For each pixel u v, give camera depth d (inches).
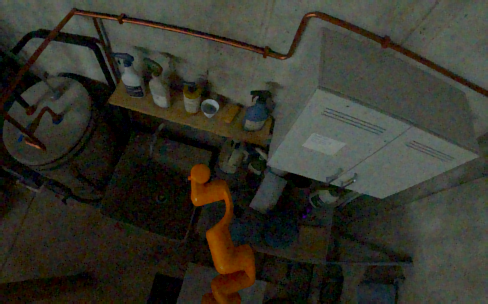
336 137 29.76
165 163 66.50
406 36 24.72
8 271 71.22
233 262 32.18
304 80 30.08
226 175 60.27
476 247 29.74
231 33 32.56
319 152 34.14
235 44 32.85
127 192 68.65
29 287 43.48
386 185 37.58
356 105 23.72
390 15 23.27
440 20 21.42
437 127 24.16
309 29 28.69
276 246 53.36
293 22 28.46
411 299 38.55
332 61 25.32
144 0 30.11
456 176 37.35
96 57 40.37
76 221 82.74
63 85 47.57
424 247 40.24
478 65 23.97
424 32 23.35
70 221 82.35
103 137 54.60
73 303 71.40
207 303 37.33
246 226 54.10
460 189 35.74
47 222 80.62
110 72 47.42
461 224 33.58
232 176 60.36
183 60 39.81
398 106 24.29
